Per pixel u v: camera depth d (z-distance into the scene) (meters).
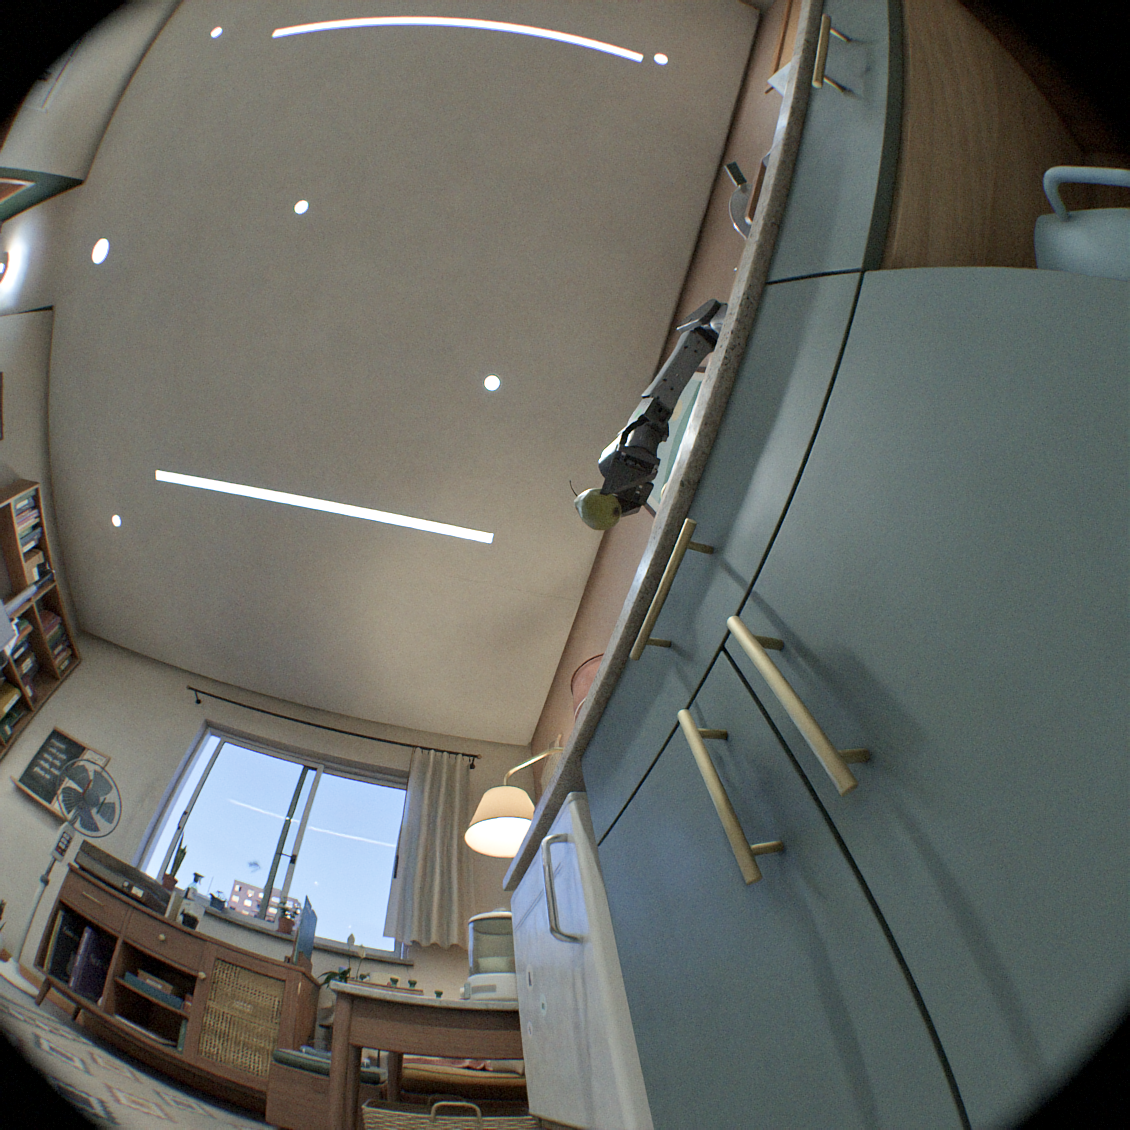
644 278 1.681
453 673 2.545
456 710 2.682
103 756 1.499
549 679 2.636
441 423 1.905
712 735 0.308
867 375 0.221
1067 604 0.092
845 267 0.233
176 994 0.647
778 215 0.313
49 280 0.953
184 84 0.627
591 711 0.575
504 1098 0.591
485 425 1.934
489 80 1.105
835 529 0.245
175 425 1.666
